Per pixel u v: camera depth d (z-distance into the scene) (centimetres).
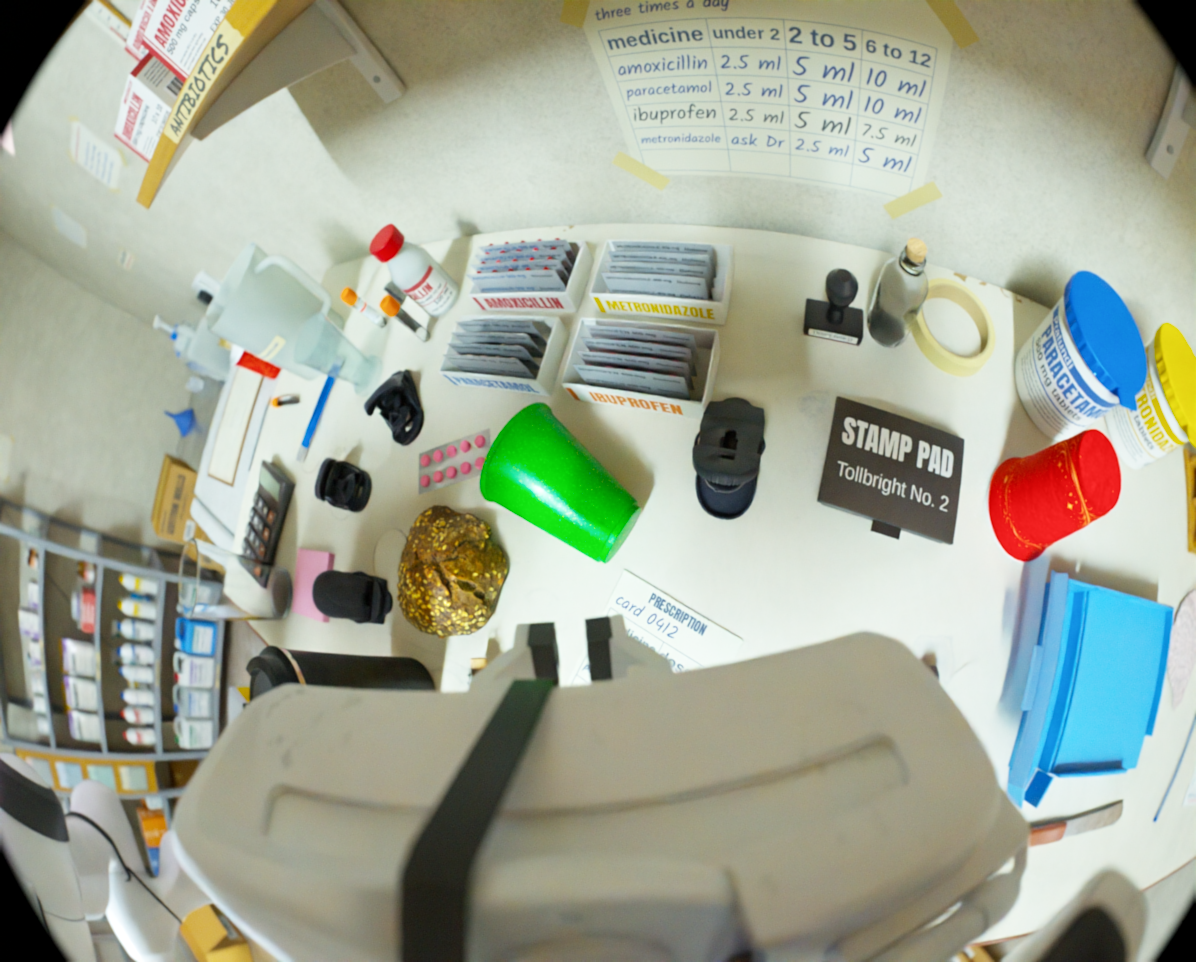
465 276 47.1
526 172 38.8
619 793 7.4
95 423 108.0
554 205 43.2
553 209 43.9
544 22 21.5
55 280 57.8
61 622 83.9
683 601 31.7
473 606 34.2
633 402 34.7
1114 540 19.4
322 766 7.5
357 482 44.9
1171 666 12.3
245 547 49.9
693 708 9.5
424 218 48.9
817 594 28.7
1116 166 8.9
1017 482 21.7
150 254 59.0
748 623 29.9
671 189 37.0
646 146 32.5
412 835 6.5
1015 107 12.9
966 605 24.6
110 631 120.8
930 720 7.5
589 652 14.1
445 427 42.4
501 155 36.8
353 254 59.8
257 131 30.6
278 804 6.3
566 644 33.7
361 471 44.6
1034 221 20.0
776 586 29.8
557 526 30.3
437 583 33.7
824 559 29.1
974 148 18.5
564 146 34.5
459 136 34.6
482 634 36.1
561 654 33.6
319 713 9.1
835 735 7.9
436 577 33.9
